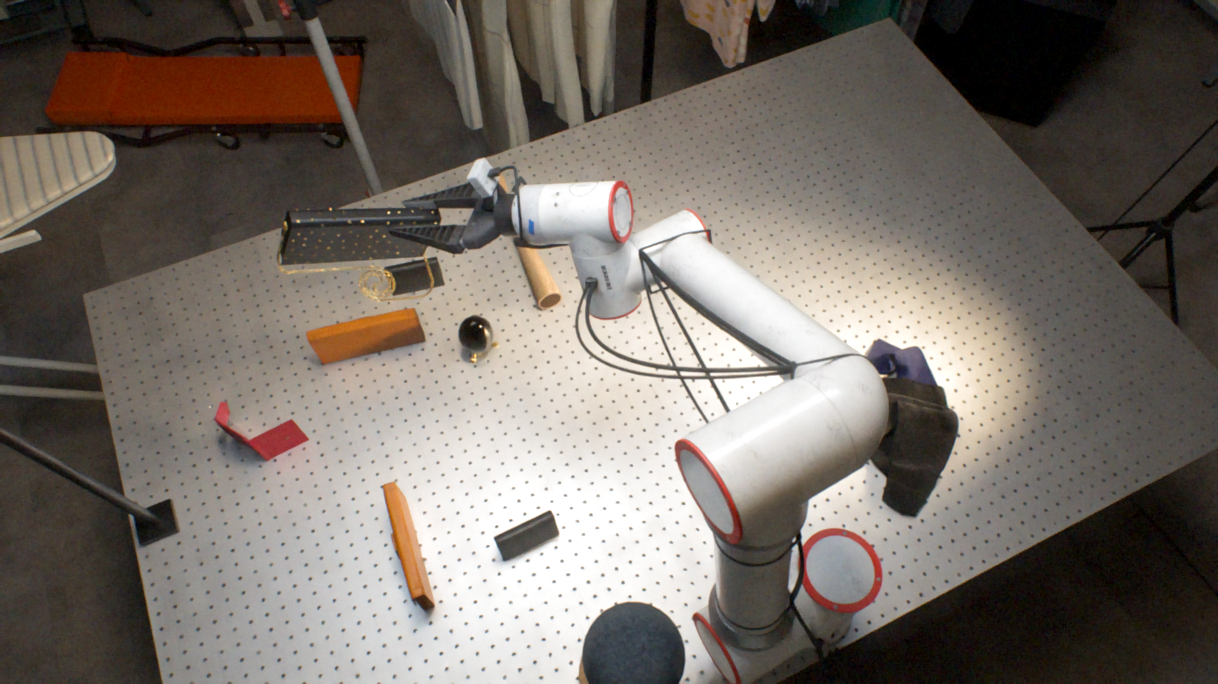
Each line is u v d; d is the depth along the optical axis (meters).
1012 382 1.493
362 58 2.904
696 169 1.722
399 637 1.269
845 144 1.762
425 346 1.508
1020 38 2.572
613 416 1.447
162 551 1.327
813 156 1.744
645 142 1.756
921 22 3.090
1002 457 1.423
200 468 1.389
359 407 1.447
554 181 1.700
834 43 1.910
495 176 1.033
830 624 1.112
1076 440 1.441
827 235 1.645
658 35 3.035
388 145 2.758
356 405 1.449
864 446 0.788
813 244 1.634
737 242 1.633
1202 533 2.165
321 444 1.413
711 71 2.951
